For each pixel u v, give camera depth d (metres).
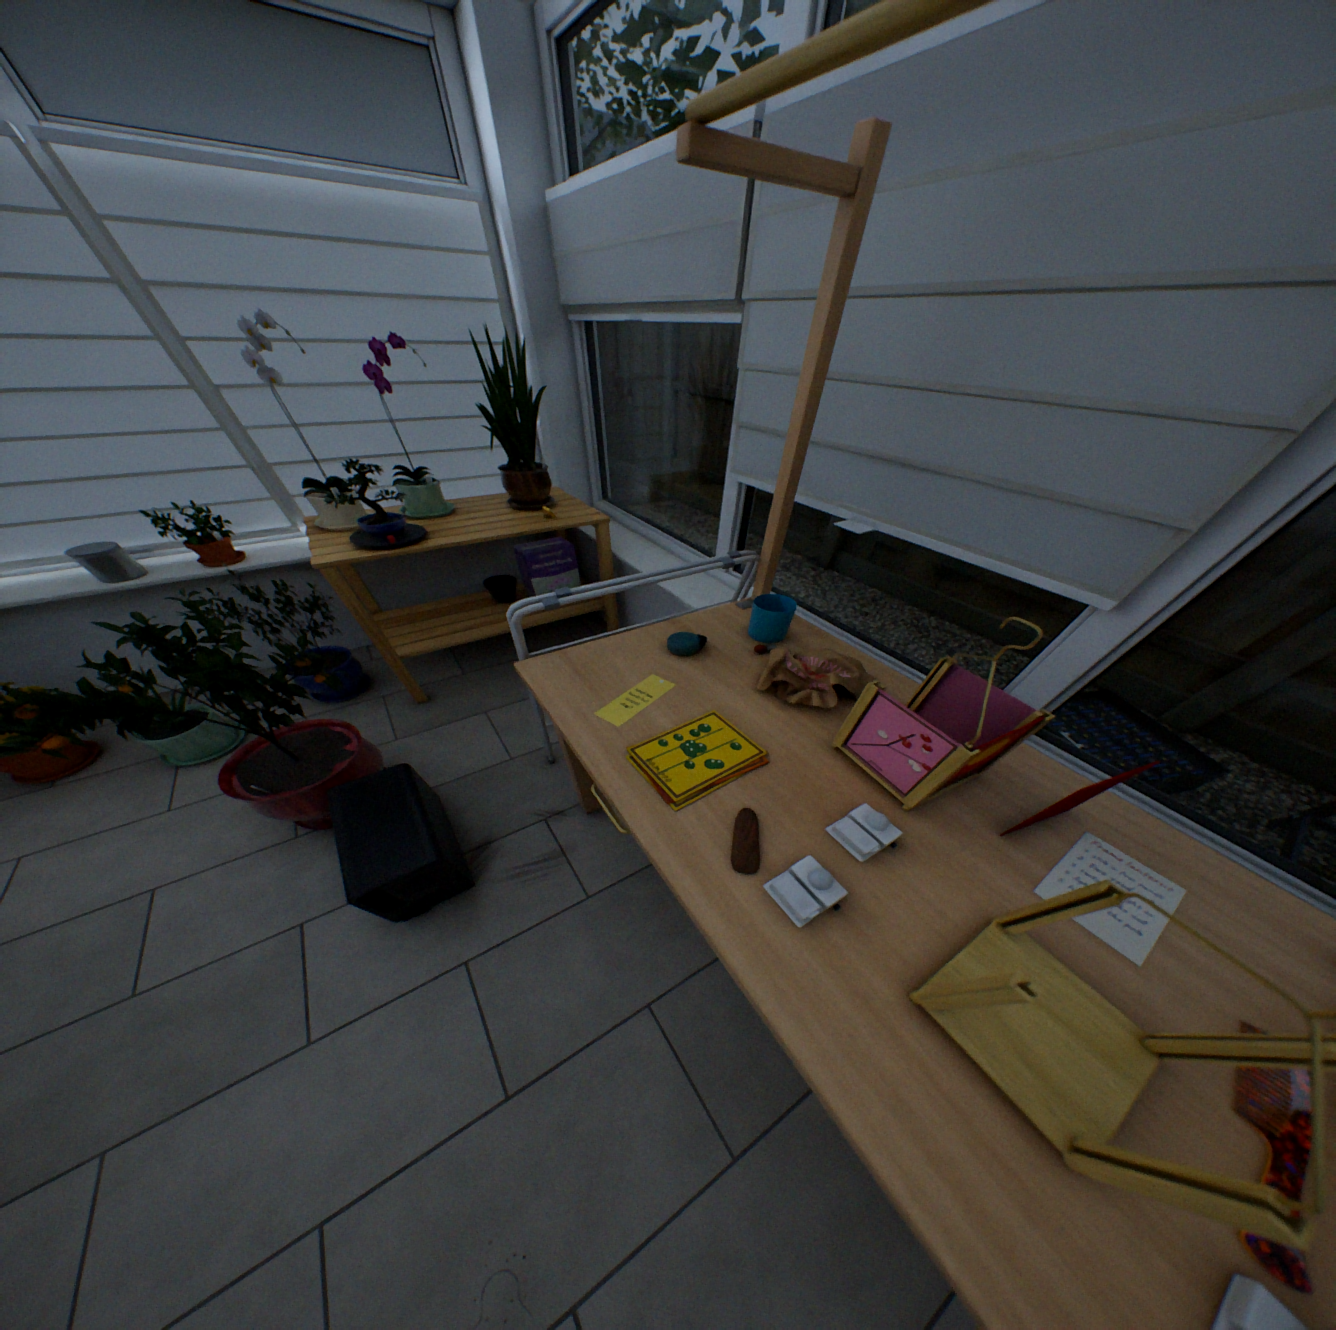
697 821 0.595
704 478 3.509
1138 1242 0.326
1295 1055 0.309
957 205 0.596
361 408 1.541
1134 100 0.455
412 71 1.157
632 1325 0.672
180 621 1.624
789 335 0.884
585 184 1.144
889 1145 0.362
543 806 1.391
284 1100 0.855
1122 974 0.464
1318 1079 0.234
